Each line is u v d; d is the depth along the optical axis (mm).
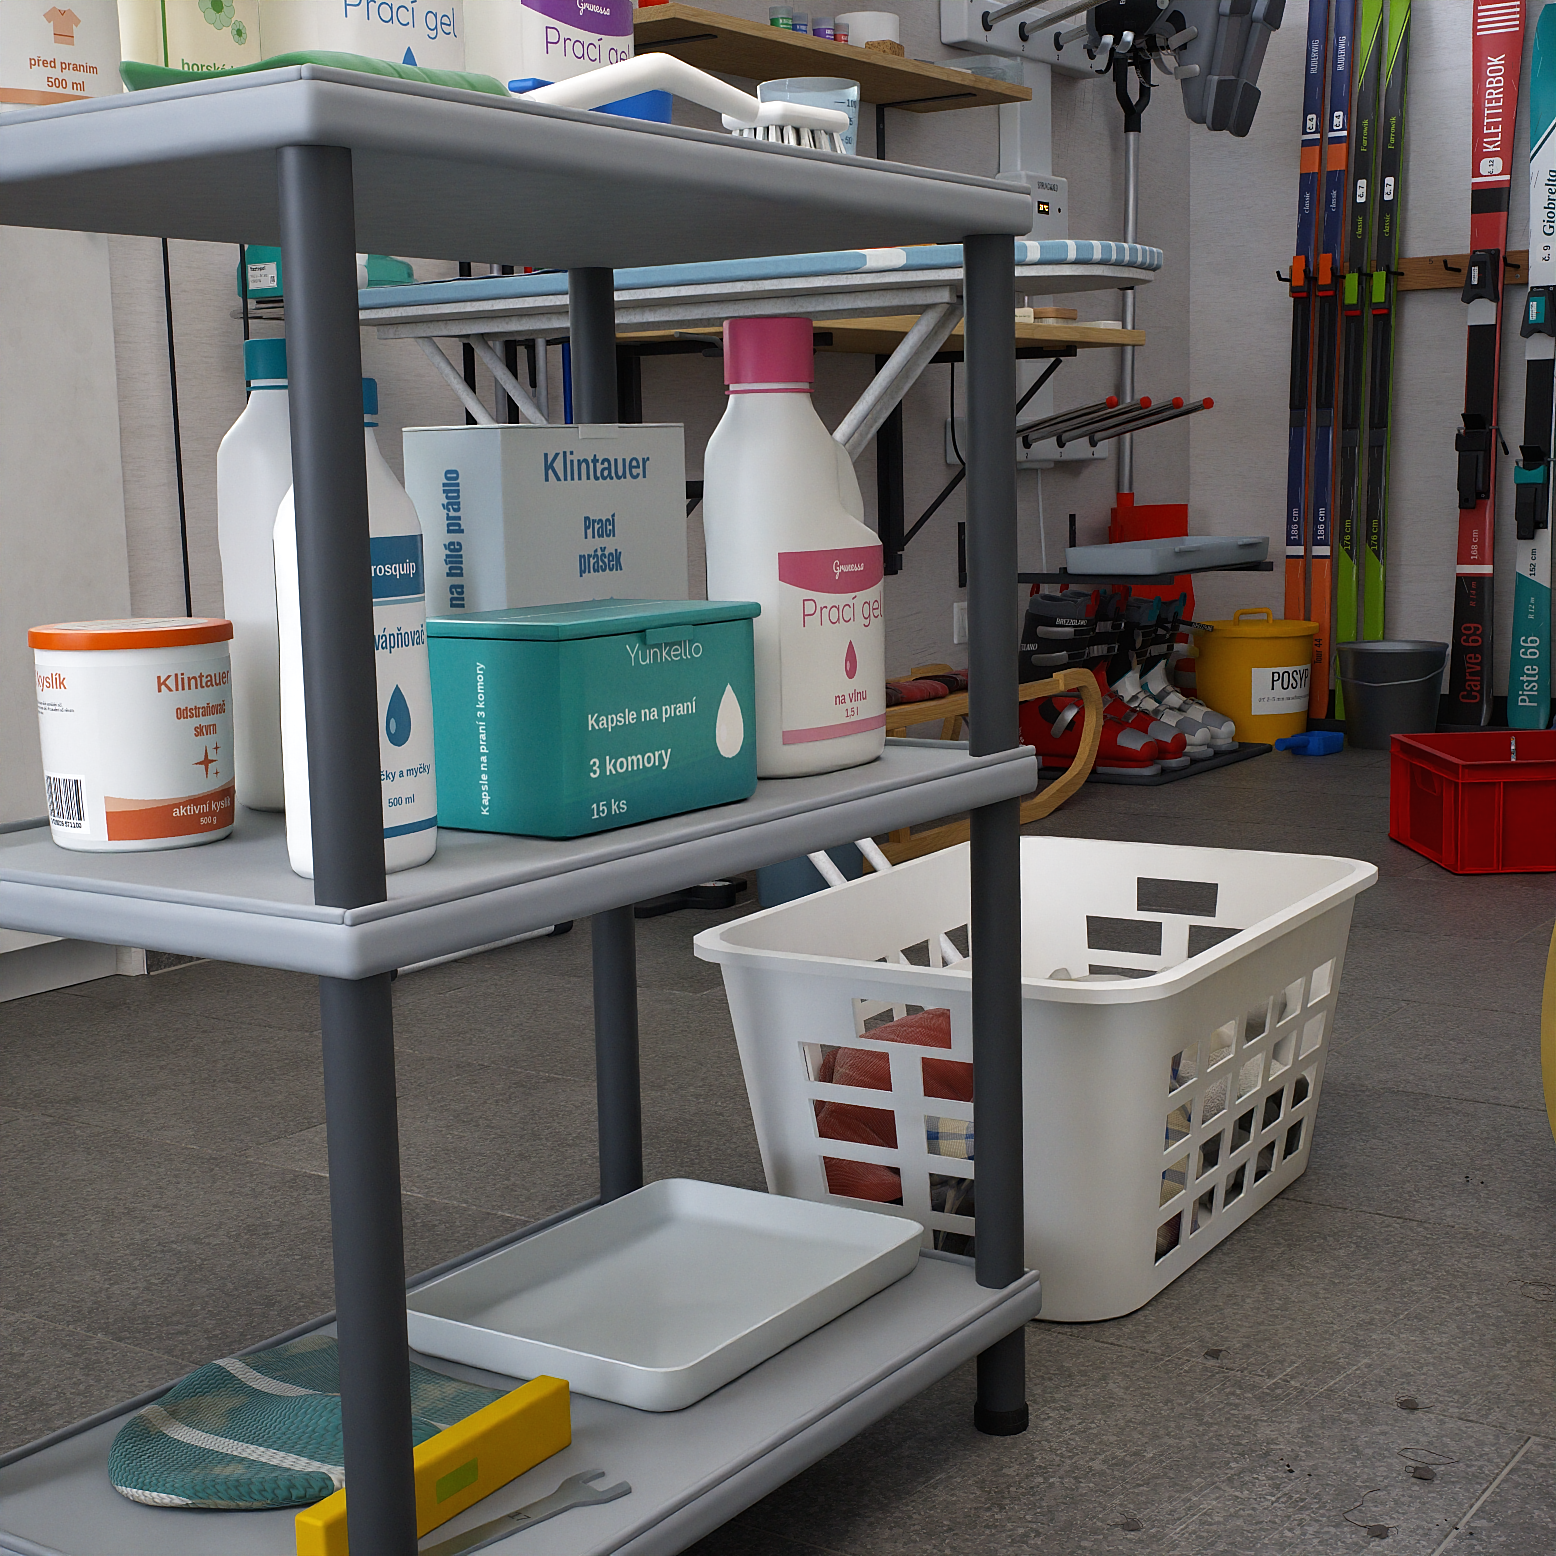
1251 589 5481
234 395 3068
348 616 988
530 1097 2378
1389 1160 2102
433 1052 2568
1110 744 4513
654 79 1187
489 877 1067
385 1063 1021
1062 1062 1664
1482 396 4985
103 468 2873
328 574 984
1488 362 4974
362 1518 1044
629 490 1502
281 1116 2330
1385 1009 2659
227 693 1218
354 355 981
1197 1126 1785
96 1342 1738
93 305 2846
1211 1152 2003
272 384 1295
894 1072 1740
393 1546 1046
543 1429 1274
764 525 1372
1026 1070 1679
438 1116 2317
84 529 2855
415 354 3344
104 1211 2045
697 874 1194
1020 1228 1524
